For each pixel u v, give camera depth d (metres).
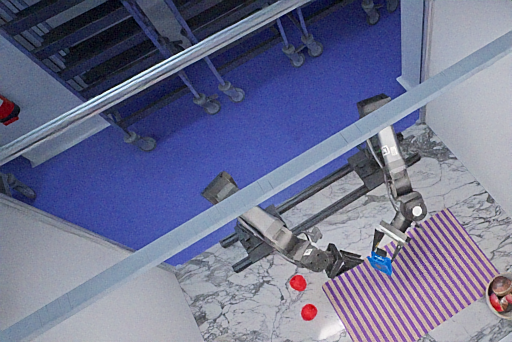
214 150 2.433
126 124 2.246
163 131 2.532
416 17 1.920
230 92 2.434
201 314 1.282
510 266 1.240
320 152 0.603
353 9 2.779
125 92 0.728
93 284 0.557
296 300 1.268
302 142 2.390
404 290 1.242
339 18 2.759
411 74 2.335
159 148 2.483
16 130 2.311
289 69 2.625
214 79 2.659
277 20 2.240
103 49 1.874
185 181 2.368
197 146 2.458
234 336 1.244
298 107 2.495
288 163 0.601
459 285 1.231
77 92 1.928
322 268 0.910
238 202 0.584
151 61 2.038
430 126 1.456
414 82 2.363
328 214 1.348
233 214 0.580
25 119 2.291
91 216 2.340
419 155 1.391
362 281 1.267
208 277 1.329
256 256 1.301
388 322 1.210
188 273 1.342
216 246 1.370
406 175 0.979
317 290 1.273
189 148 2.459
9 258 0.709
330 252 1.015
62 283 0.799
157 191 2.361
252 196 0.585
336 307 1.244
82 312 0.803
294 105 2.504
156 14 2.488
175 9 1.870
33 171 2.515
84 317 0.799
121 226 2.293
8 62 2.021
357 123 0.616
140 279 1.105
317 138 2.390
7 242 0.728
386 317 1.216
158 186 2.374
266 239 0.922
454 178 1.377
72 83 2.403
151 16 2.481
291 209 1.395
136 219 2.301
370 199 1.379
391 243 1.306
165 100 2.267
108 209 2.347
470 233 1.294
